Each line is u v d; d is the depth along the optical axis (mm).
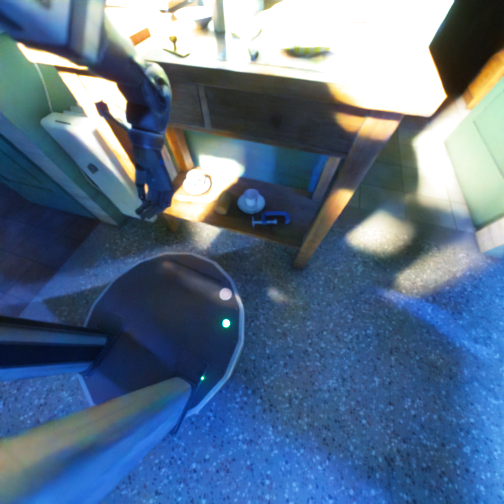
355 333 898
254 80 367
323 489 658
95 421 250
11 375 415
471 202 1234
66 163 853
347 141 436
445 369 824
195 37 461
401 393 785
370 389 793
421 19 511
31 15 170
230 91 425
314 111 407
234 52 406
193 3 581
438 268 1055
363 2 517
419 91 312
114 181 881
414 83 326
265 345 878
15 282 1045
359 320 927
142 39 449
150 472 683
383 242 1141
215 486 665
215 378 610
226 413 761
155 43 444
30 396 796
